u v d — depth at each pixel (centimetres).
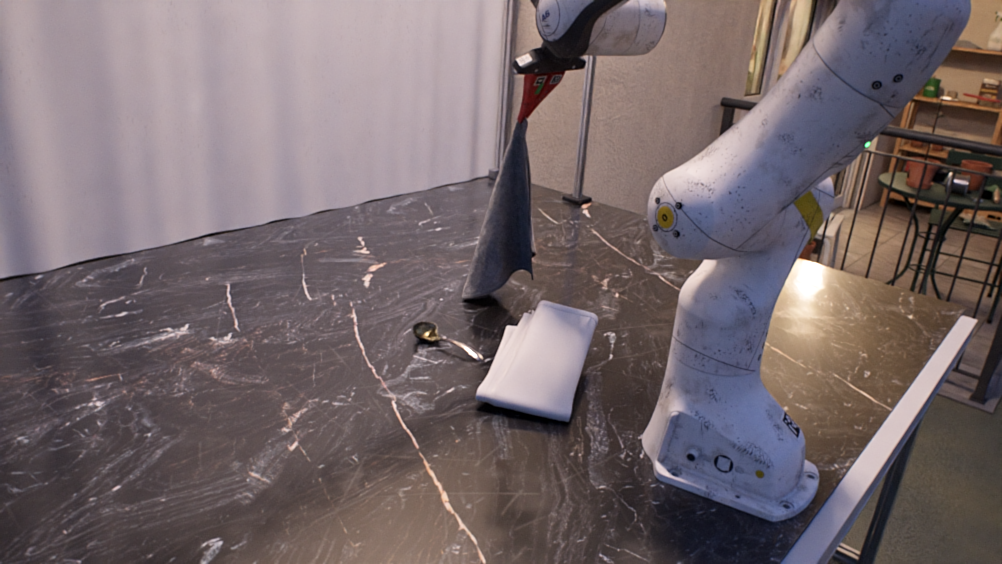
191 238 167.1
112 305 123.1
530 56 110.2
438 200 194.8
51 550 71.5
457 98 203.3
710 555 78.0
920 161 291.2
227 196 159.1
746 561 77.5
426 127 197.0
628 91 281.3
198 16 142.8
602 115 273.3
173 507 78.8
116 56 132.6
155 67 138.8
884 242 497.4
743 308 83.1
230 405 98.0
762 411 87.2
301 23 159.1
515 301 136.8
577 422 100.3
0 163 124.2
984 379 294.4
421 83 191.1
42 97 126.2
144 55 136.4
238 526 76.9
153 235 148.4
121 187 140.7
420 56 188.1
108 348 109.6
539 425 99.0
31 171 127.6
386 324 124.1
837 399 111.1
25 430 89.2
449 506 82.4
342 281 139.8
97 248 141.6
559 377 103.9
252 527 76.9
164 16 137.6
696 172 75.2
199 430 92.2
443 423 97.8
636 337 126.3
